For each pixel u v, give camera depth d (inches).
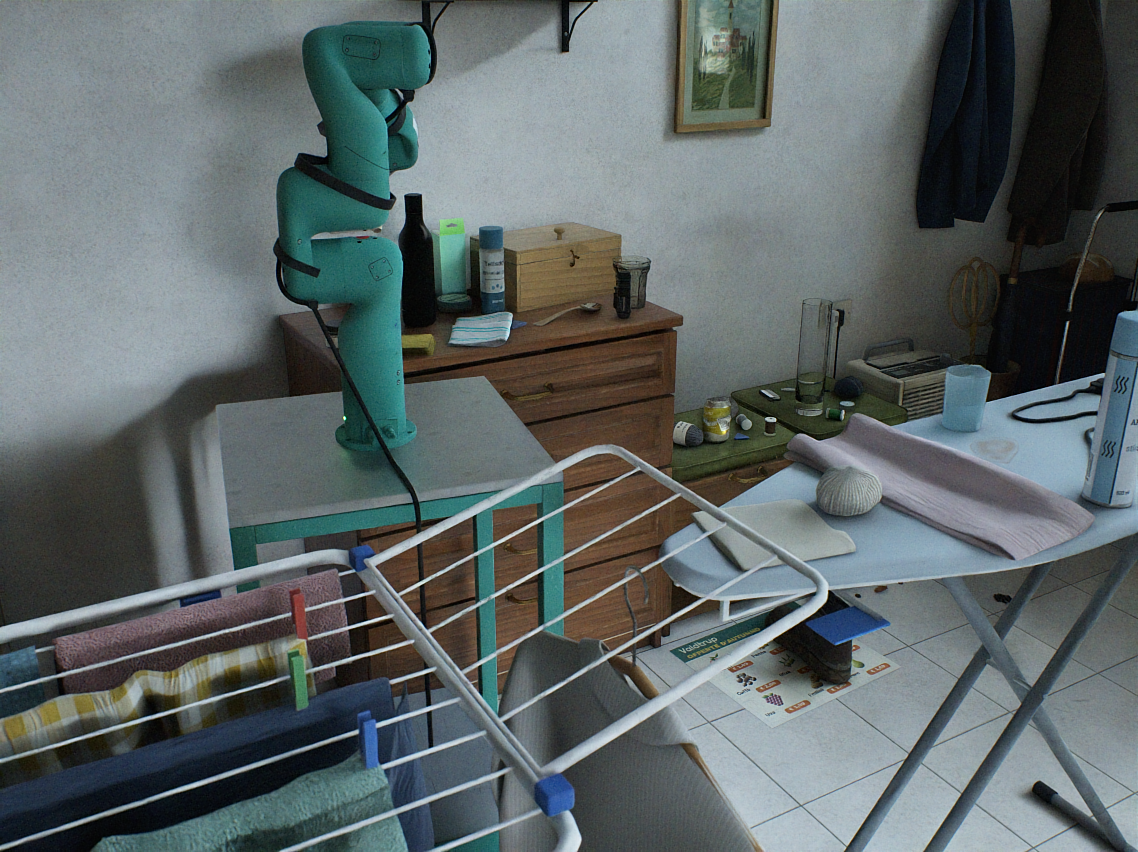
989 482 53.78
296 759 36.01
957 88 117.46
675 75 104.48
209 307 89.49
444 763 73.99
